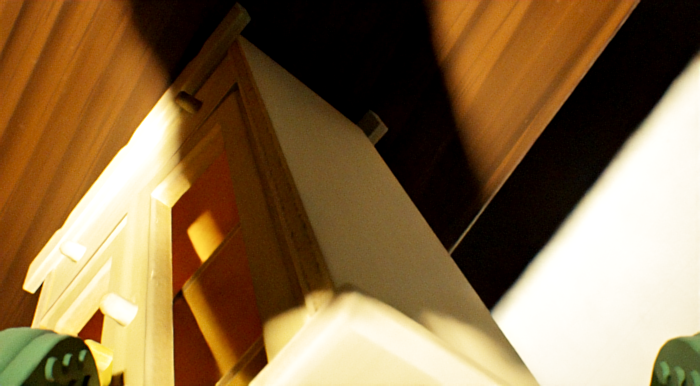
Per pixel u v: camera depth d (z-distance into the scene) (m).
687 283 0.359
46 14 0.190
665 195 0.394
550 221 0.463
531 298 0.448
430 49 0.219
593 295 0.407
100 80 0.201
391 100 0.224
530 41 0.225
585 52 0.232
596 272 0.412
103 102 0.203
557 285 0.434
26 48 0.192
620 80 0.465
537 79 0.232
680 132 0.404
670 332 0.355
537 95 0.235
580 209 0.445
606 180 0.437
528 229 0.478
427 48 0.219
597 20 0.228
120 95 0.204
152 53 0.200
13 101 0.198
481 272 0.501
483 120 0.234
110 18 0.194
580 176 0.458
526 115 0.237
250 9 0.201
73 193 0.214
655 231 0.389
